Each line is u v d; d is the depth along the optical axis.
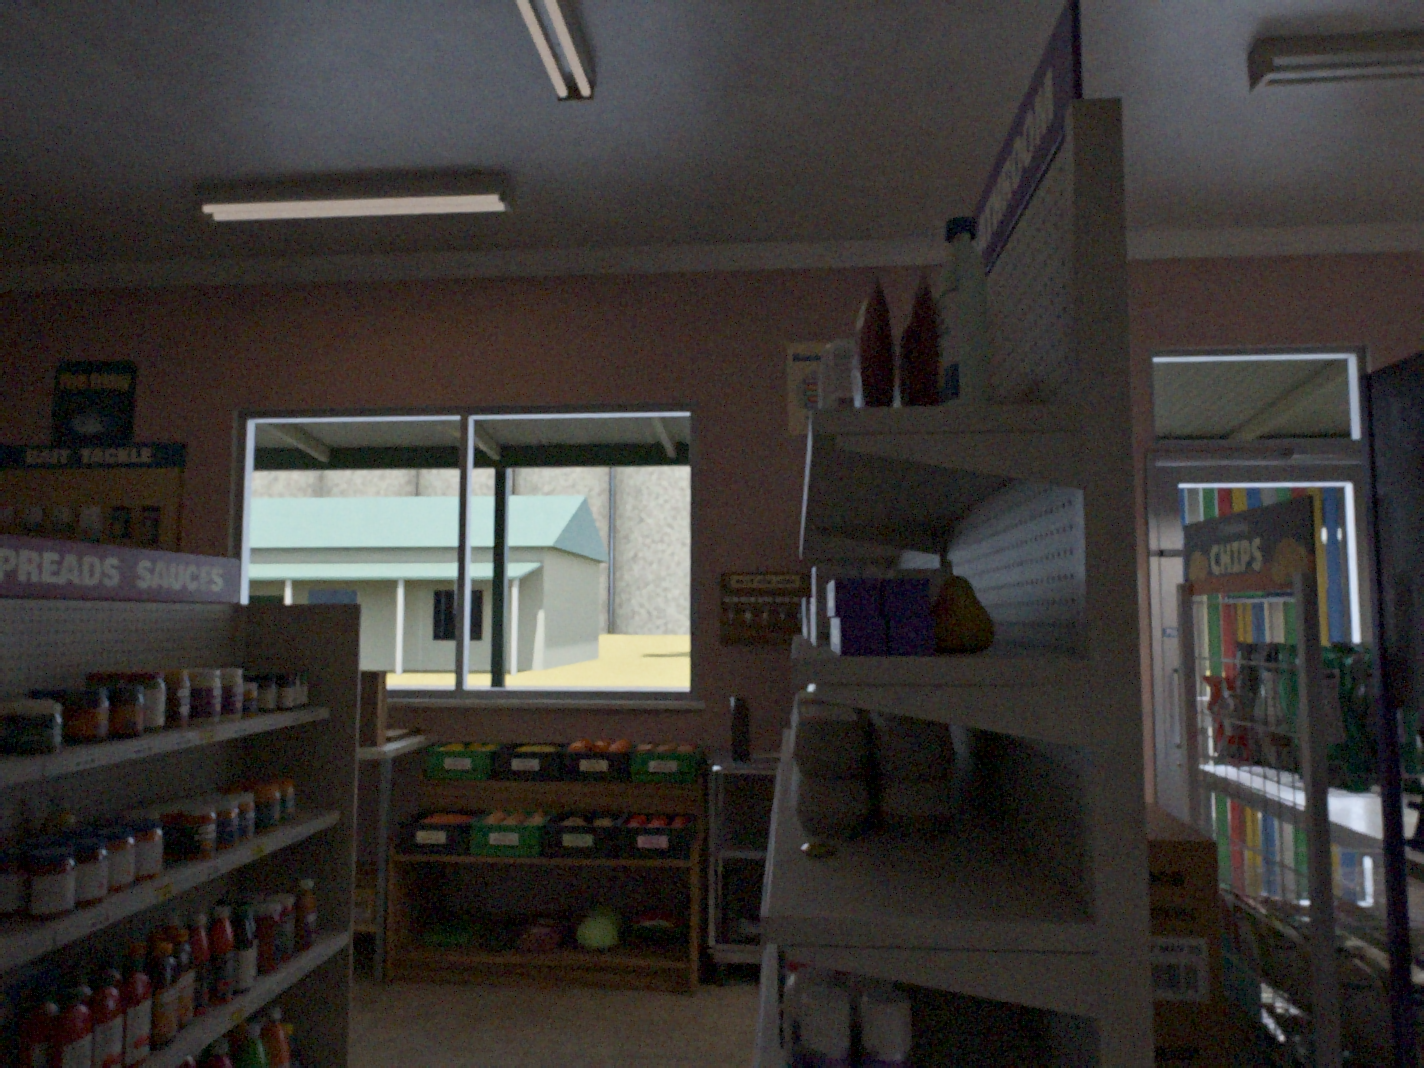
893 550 2.640
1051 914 0.950
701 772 4.200
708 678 4.480
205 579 2.824
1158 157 3.706
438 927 4.136
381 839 3.970
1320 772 1.775
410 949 3.976
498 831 3.910
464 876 4.501
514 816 4.043
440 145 3.618
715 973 4.052
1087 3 2.779
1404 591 1.649
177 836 2.360
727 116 3.406
